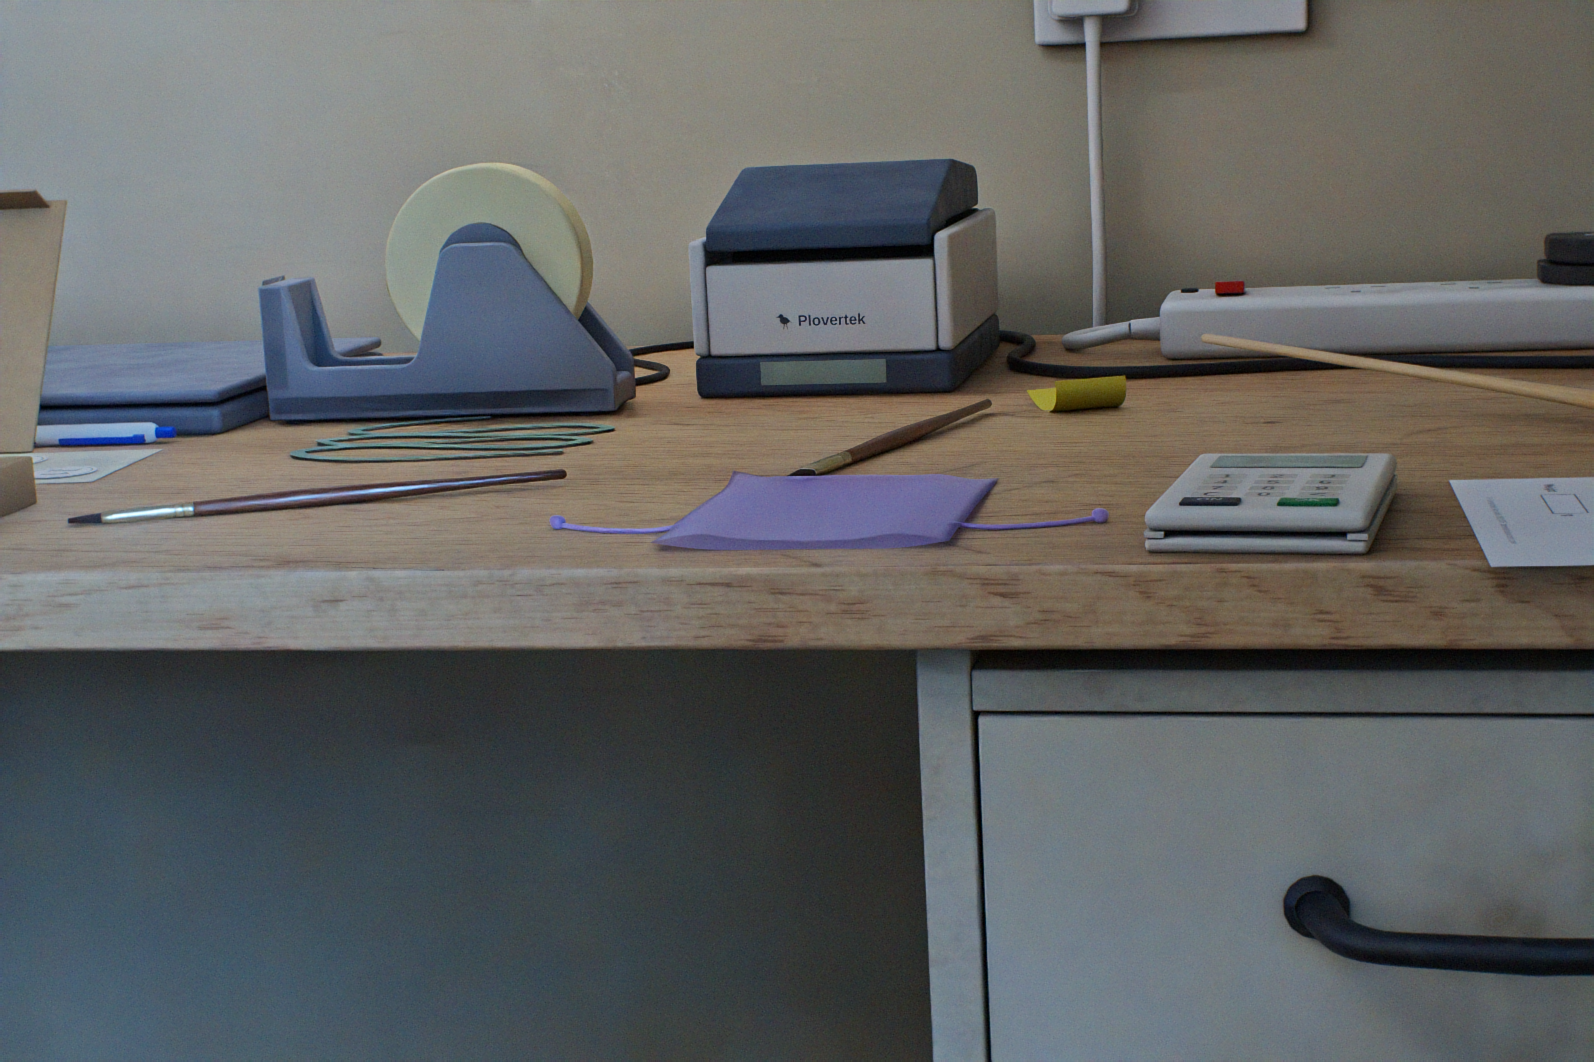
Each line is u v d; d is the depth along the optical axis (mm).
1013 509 873
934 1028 842
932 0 1397
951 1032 840
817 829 1501
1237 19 1358
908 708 1476
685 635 807
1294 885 806
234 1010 1602
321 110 1480
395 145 1475
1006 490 911
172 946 1602
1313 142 1371
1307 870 806
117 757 1585
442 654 1528
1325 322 1235
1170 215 1393
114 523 937
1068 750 814
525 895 1547
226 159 1497
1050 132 1398
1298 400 1097
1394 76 1356
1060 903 825
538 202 1158
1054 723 814
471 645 822
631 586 807
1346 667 795
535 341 1158
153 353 1329
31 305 1012
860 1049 1521
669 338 1463
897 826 1491
